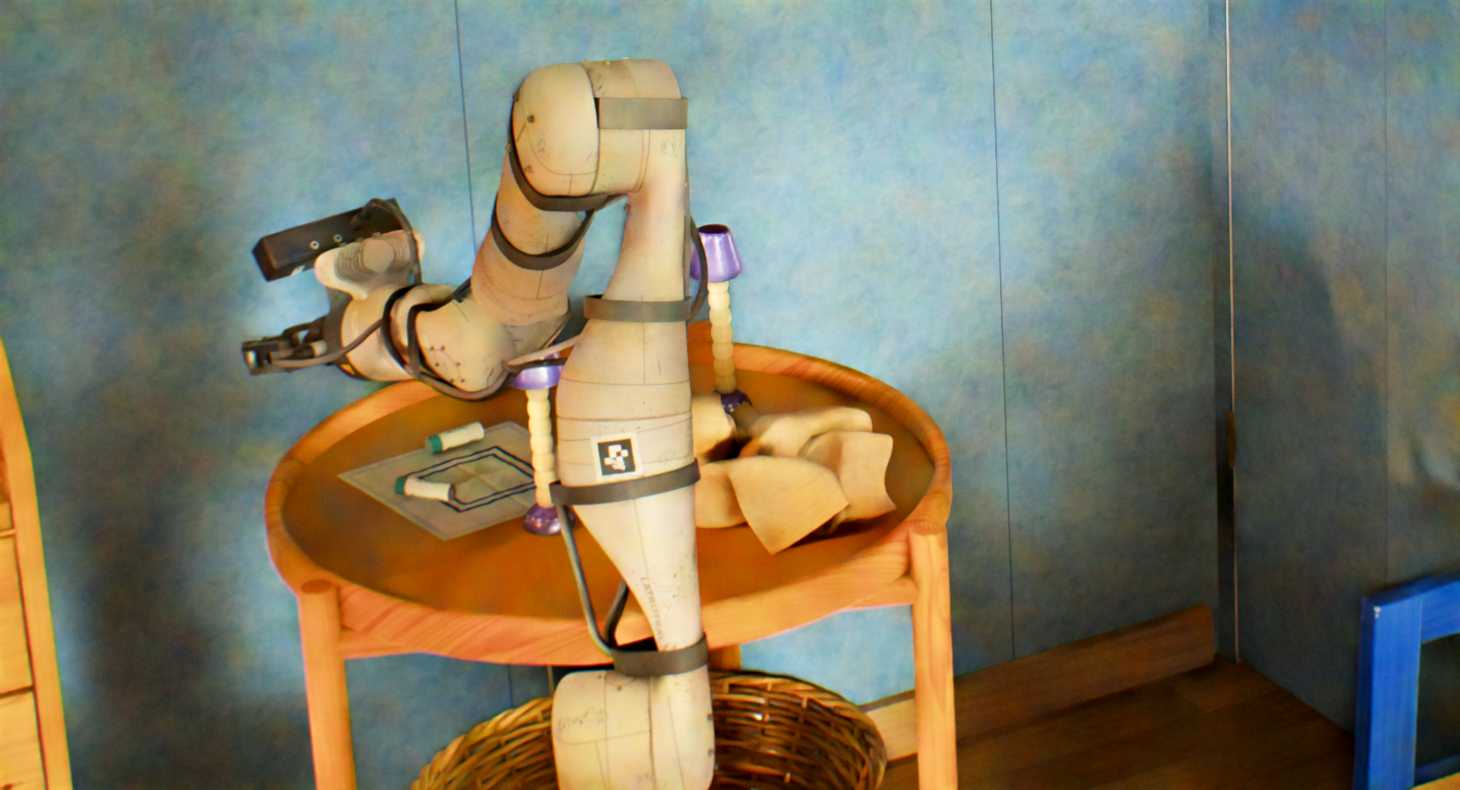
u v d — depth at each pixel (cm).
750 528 324.8
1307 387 393.2
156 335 349.7
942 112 383.7
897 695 398.4
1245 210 397.1
